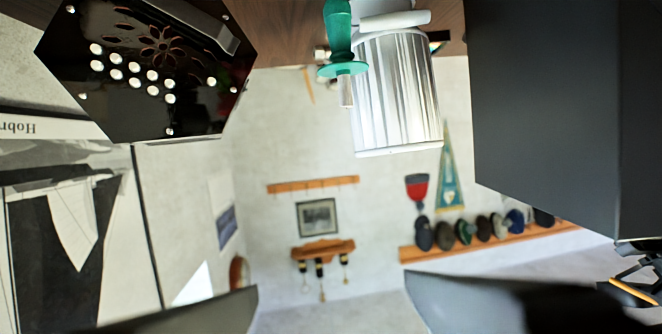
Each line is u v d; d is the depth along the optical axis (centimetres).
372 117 29.2
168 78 22.9
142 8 21.7
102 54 20.6
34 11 25.3
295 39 43.3
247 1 29.8
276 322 172.4
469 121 192.4
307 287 188.7
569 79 17.9
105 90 20.9
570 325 5.4
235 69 25.5
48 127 43.2
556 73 19.1
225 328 9.7
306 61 56.5
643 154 14.5
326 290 190.6
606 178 15.7
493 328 6.6
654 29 13.7
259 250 182.0
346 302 187.3
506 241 200.7
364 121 30.1
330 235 187.2
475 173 35.7
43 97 43.7
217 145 142.9
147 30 22.0
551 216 193.9
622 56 14.0
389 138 28.3
